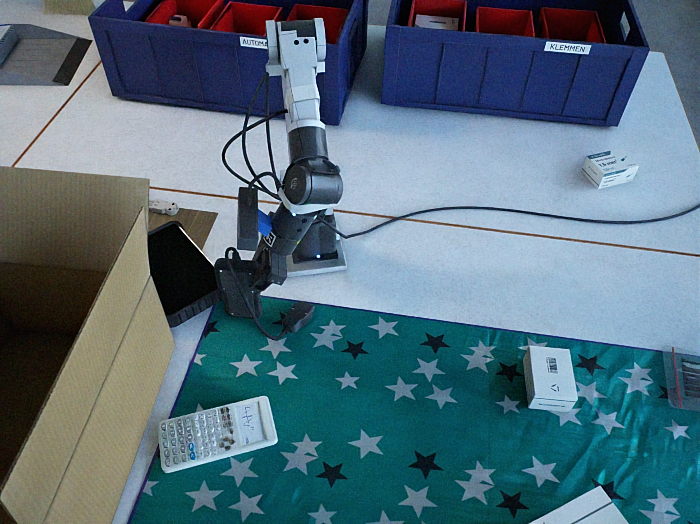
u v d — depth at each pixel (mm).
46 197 908
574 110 1496
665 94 1627
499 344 1073
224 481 900
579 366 1046
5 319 1045
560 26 1686
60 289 966
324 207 918
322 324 1095
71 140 1442
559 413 985
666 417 984
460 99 1518
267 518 865
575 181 1378
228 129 1484
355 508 877
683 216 1307
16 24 1717
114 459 842
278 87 1445
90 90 1585
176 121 1501
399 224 1273
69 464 718
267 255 968
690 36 3605
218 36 1365
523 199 1334
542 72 1434
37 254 922
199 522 860
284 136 1469
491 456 934
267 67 975
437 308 1126
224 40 1370
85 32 1788
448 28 1652
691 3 3899
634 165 1349
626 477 916
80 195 904
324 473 911
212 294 1088
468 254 1220
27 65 1652
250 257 1202
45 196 908
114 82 1518
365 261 1201
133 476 903
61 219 911
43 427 611
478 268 1195
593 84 1438
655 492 901
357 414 977
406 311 1120
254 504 878
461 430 962
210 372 1024
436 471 916
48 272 935
